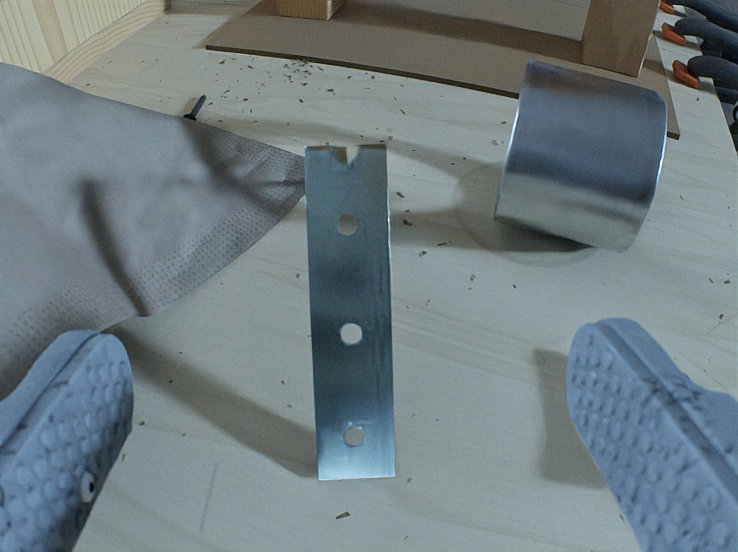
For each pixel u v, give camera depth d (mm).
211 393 183
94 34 340
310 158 155
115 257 196
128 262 199
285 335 199
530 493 160
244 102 305
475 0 408
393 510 157
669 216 246
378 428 161
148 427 173
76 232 187
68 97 198
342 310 159
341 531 153
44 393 73
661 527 66
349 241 157
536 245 231
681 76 335
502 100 309
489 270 221
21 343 128
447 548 149
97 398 85
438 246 230
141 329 200
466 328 202
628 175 182
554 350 196
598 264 224
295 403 181
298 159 266
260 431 174
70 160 192
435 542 151
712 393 70
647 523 70
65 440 74
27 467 61
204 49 354
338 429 161
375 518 156
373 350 160
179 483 161
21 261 146
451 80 317
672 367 79
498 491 161
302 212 243
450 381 187
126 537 148
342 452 162
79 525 73
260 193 247
